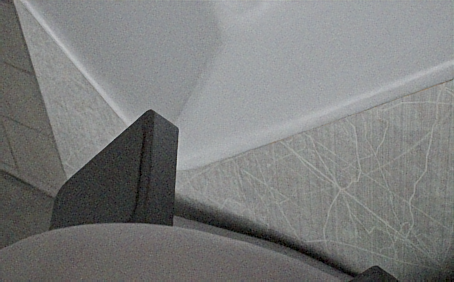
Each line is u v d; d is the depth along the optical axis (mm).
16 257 100
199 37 251
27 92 2443
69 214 129
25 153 2652
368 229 309
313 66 212
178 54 250
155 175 119
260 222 341
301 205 321
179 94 250
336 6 215
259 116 222
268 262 102
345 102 200
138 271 95
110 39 245
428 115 263
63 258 97
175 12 249
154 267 96
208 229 350
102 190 125
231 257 100
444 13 183
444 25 182
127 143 127
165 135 125
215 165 334
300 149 303
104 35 245
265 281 99
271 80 224
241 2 237
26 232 2631
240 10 241
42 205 2690
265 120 219
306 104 209
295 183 315
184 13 250
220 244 102
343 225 315
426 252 300
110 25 245
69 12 242
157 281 95
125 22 246
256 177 325
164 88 249
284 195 323
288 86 217
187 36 250
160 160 121
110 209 120
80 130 370
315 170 305
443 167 272
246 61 237
